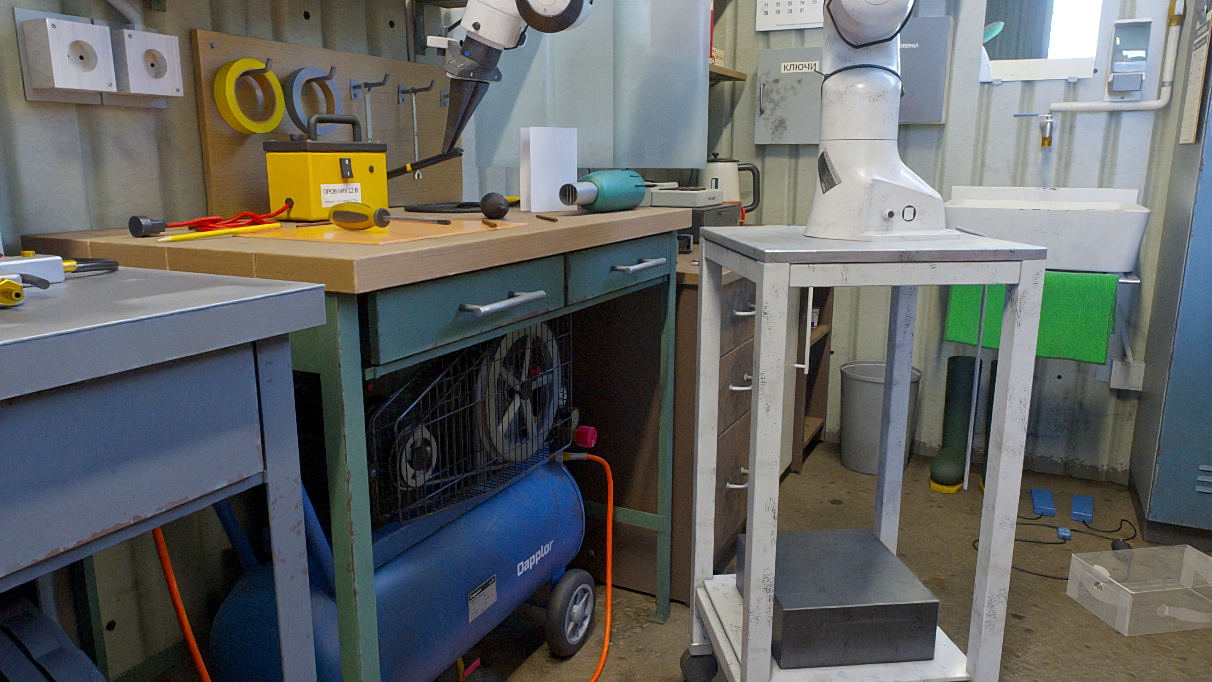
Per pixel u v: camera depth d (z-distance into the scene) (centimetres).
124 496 66.4
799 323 259.5
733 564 209.6
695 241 227.4
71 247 102.9
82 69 109.1
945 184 267.6
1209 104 196.5
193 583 136.1
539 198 152.7
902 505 245.3
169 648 131.9
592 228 128.5
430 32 175.0
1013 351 115.1
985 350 271.8
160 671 130.9
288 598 84.1
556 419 195.4
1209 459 209.2
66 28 105.2
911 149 270.0
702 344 146.7
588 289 134.0
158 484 68.9
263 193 138.6
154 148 122.8
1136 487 239.9
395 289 92.7
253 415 76.9
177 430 70.0
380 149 137.0
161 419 68.6
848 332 290.5
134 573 127.3
